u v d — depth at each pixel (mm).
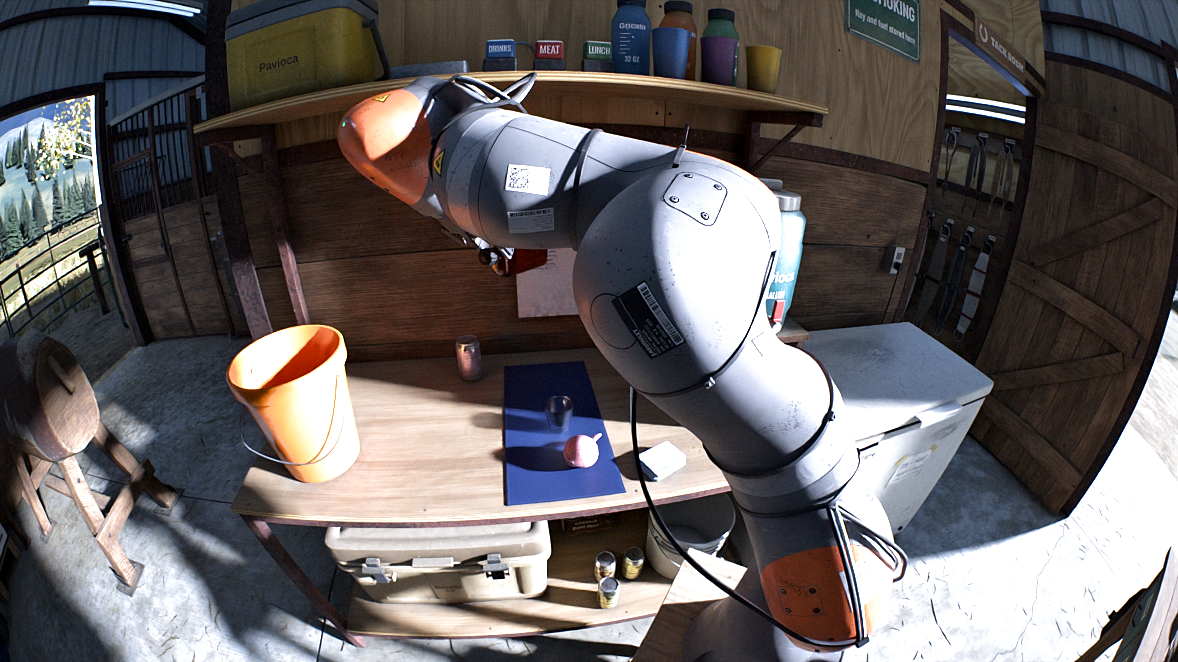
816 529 307
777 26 925
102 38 1151
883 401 941
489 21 829
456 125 352
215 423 1876
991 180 1706
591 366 1193
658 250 229
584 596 1129
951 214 2093
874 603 291
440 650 1045
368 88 599
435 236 1059
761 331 258
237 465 1628
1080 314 1086
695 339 235
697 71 968
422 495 743
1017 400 1532
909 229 1326
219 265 2533
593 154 332
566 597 1124
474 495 755
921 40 964
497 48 659
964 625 884
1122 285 789
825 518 305
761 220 268
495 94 384
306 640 959
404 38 807
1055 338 1273
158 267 2433
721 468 340
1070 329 1167
